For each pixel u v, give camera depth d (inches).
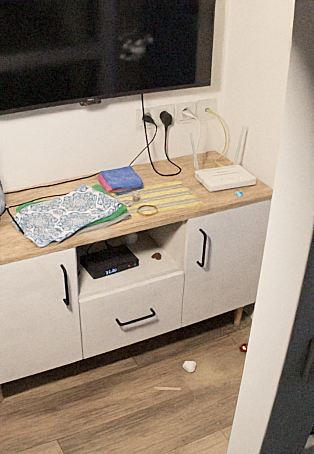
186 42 68.42
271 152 73.97
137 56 66.24
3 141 68.17
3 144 68.36
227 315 88.57
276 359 22.52
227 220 71.43
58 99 64.17
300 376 23.20
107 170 74.12
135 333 73.53
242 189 73.72
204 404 72.11
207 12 67.57
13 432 66.48
